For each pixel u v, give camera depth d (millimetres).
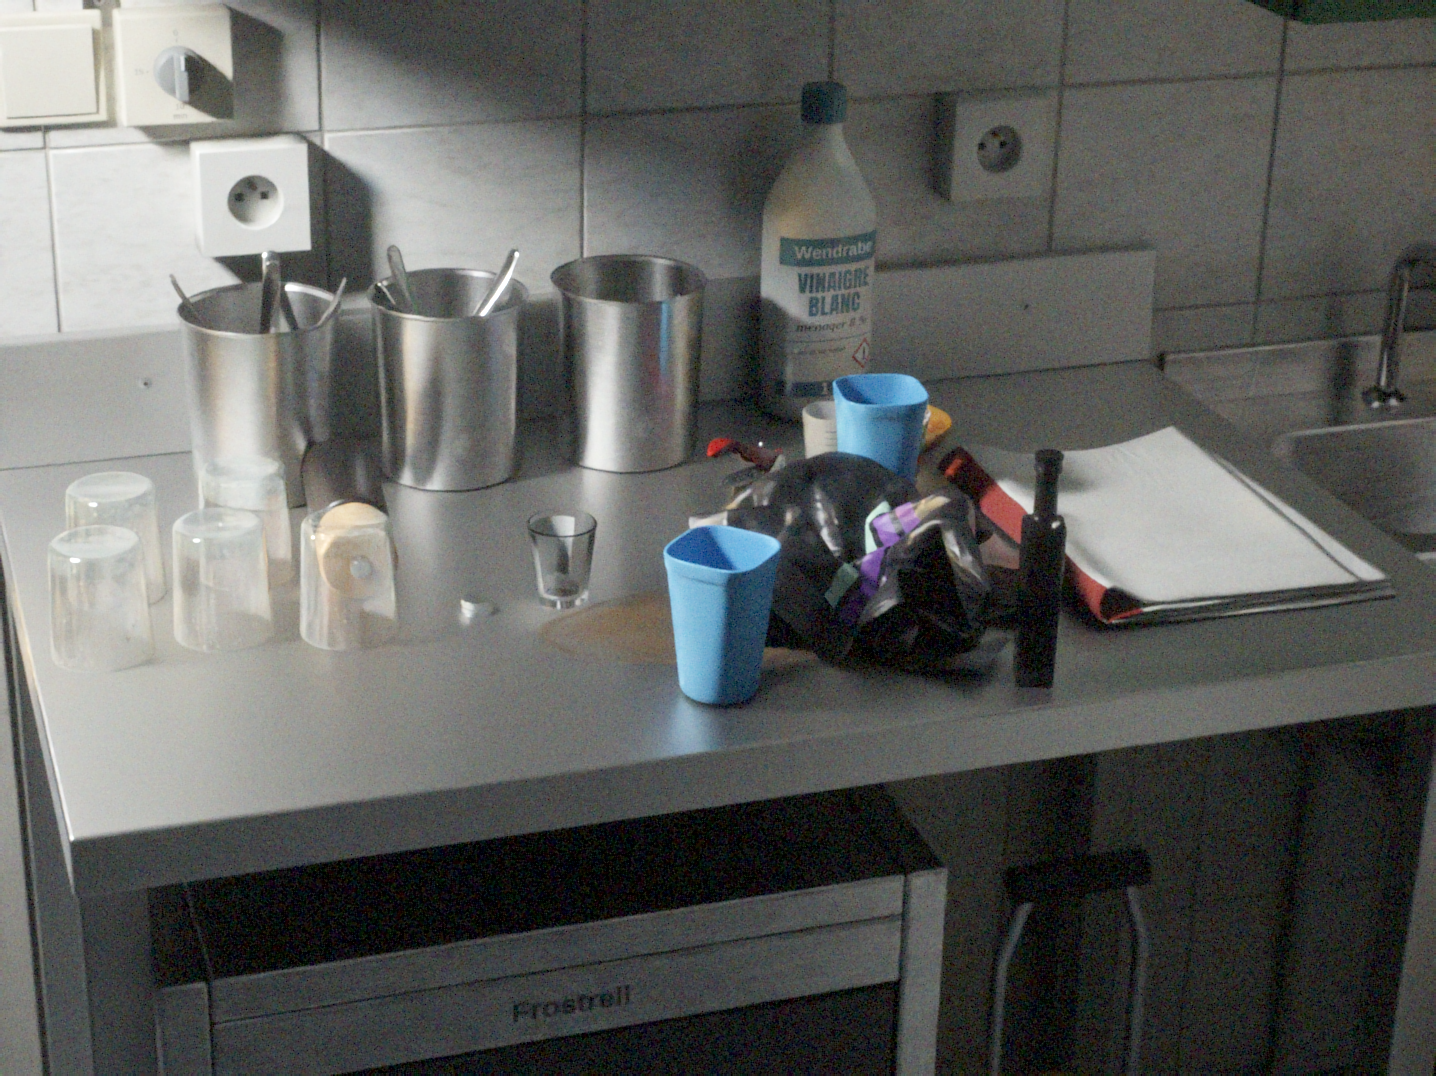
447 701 1699
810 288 2111
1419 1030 1965
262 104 2010
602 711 1691
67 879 2122
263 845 1572
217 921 1642
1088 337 2288
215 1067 1605
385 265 2088
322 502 1870
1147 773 2514
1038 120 2177
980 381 2260
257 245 2012
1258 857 2596
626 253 2148
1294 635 1815
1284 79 2276
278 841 1574
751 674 1696
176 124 1967
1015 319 2259
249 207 2014
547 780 1616
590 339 2015
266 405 1936
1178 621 1831
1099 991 2501
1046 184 2243
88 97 1957
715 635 1671
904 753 1690
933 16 2153
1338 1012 2707
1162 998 2626
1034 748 1721
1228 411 2342
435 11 2024
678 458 2068
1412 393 2394
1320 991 2688
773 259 2115
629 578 1877
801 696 1716
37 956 2223
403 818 1595
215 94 1967
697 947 1683
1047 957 2561
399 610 1821
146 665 1736
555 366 2073
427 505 1989
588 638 1787
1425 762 1879
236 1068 1608
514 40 2052
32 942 2216
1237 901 2609
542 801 1620
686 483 2039
